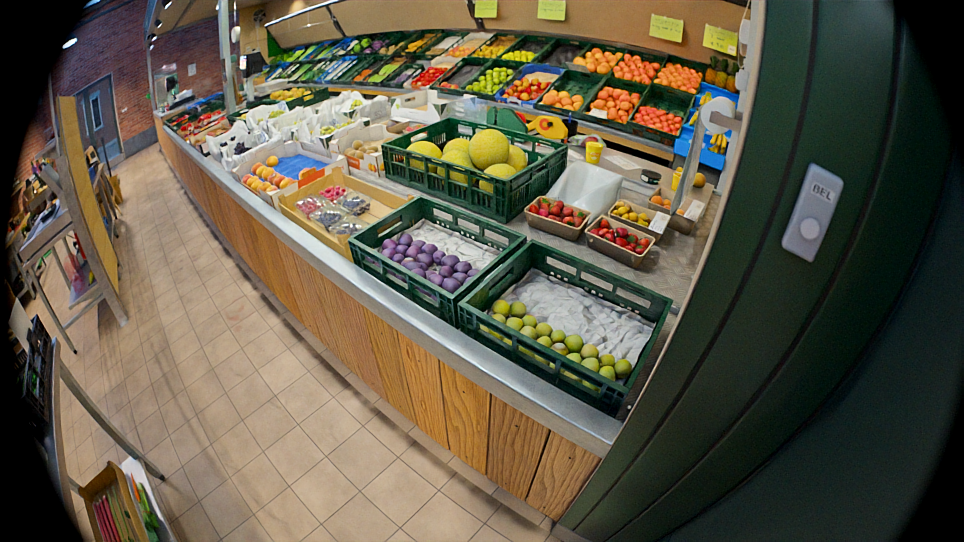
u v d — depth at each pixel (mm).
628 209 1177
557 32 3308
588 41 3292
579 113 2686
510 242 1040
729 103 778
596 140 1595
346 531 987
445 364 874
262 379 1454
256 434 1230
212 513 898
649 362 823
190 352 1504
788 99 232
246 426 1249
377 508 1076
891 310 221
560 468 799
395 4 3996
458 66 3640
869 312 244
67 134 906
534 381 739
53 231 945
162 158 4486
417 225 1202
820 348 304
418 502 1112
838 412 268
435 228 1210
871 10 112
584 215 1152
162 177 3668
